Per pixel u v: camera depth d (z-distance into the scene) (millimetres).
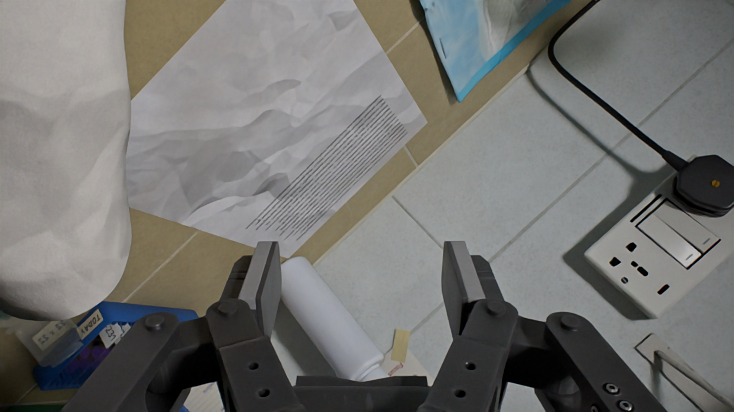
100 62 121
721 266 508
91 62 119
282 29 345
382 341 592
